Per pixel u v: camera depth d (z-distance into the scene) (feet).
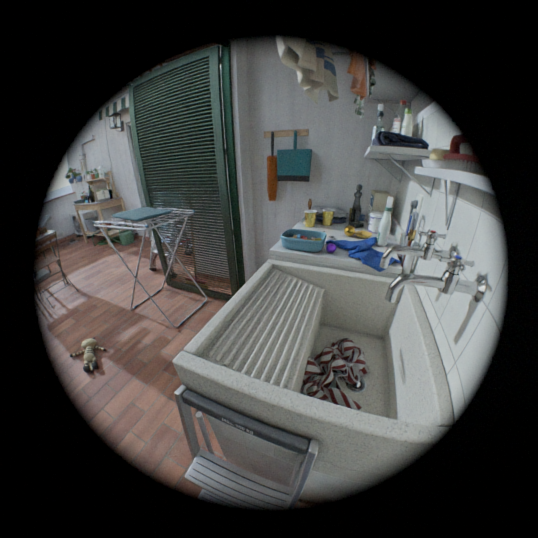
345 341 2.647
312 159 4.736
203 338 1.747
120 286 7.865
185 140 4.917
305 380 2.310
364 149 4.244
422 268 2.301
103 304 6.785
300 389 2.197
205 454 1.916
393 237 3.645
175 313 6.409
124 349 5.056
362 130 4.086
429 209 2.294
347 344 2.599
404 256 2.693
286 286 2.749
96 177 11.378
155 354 4.963
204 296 7.230
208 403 1.525
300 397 1.281
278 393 1.309
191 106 4.459
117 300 7.012
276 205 5.577
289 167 4.763
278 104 4.423
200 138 4.755
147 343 5.278
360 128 4.082
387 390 2.206
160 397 3.964
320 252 3.043
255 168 5.325
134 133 5.330
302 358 1.899
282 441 1.293
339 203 4.966
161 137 5.117
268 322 2.162
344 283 2.771
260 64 4.104
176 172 5.464
